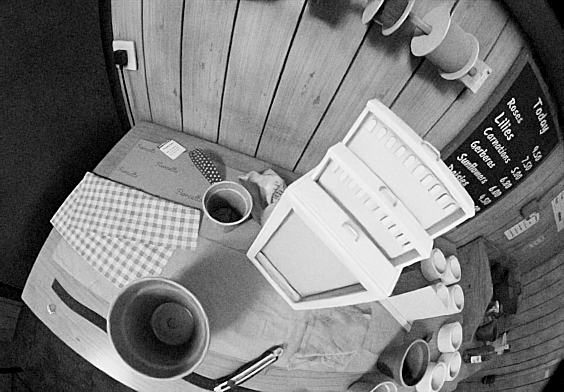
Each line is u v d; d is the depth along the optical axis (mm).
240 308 341
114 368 206
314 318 354
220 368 268
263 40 311
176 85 432
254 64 356
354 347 311
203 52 353
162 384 220
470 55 129
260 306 351
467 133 283
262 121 466
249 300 353
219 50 344
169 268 348
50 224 336
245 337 311
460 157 331
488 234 493
